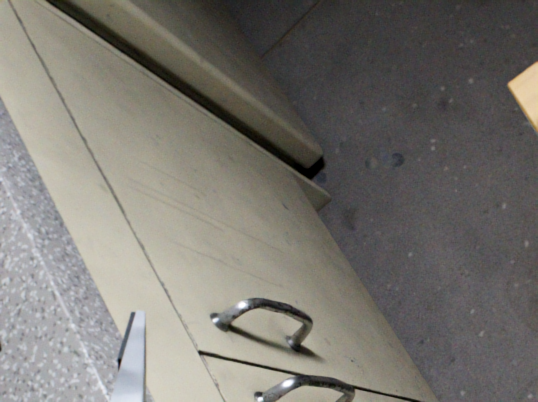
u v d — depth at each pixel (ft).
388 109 4.722
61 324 1.505
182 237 2.534
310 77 4.979
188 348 2.093
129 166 2.547
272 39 5.134
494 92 4.449
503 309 4.296
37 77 2.399
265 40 5.157
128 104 2.909
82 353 1.475
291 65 5.050
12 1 2.620
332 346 3.065
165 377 1.905
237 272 2.735
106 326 1.585
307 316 2.606
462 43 4.564
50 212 1.688
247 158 3.796
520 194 4.324
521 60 4.402
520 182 4.331
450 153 4.523
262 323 2.627
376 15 4.824
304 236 3.747
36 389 1.514
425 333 4.472
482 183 4.423
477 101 4.487
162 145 2.929
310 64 4.989
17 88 2.240
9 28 2.460
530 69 1.735
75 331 1.489
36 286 1.543
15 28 2.499
